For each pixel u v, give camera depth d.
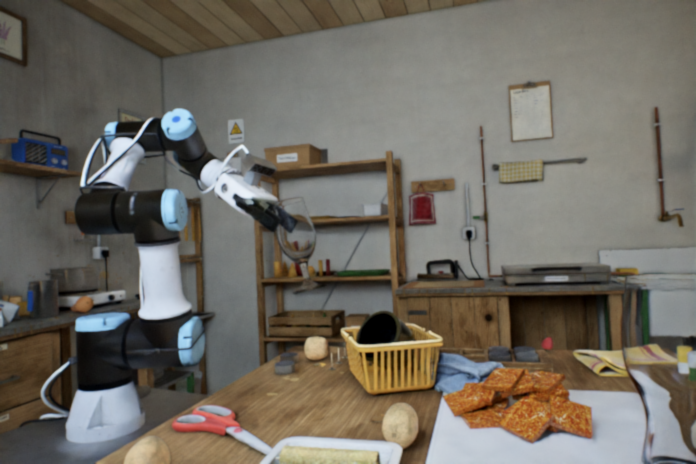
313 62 3.094
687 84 2.513
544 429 0.537
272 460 0.487
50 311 1.873
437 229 2.860
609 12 2.620
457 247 2.826
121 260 2.933
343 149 3.029
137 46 3.173
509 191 2.750
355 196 3.003
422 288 2.342
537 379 0.647
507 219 2.751
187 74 3.353
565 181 2.669
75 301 2.051
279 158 2.860
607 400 0.656
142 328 0.828
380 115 2.966
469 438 0.551
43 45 2.473
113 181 0.840
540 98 2.701
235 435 0.582
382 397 0.721
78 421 0.807
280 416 0.660
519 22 2.748
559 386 0.629
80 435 0.800
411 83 2.916
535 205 2.710
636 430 0.553
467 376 0.732
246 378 0.861
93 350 0.822
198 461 0.530
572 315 2.632
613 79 2.610
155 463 0.464
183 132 0.919
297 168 2.768
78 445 0.789
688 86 2.511
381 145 2.962
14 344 1.632
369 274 2.703
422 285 2.447
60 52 2.574
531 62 2.727
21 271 2.291
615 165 2.601
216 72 3.289
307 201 3.091
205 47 3.270
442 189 2.834
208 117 3.301
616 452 0.500
